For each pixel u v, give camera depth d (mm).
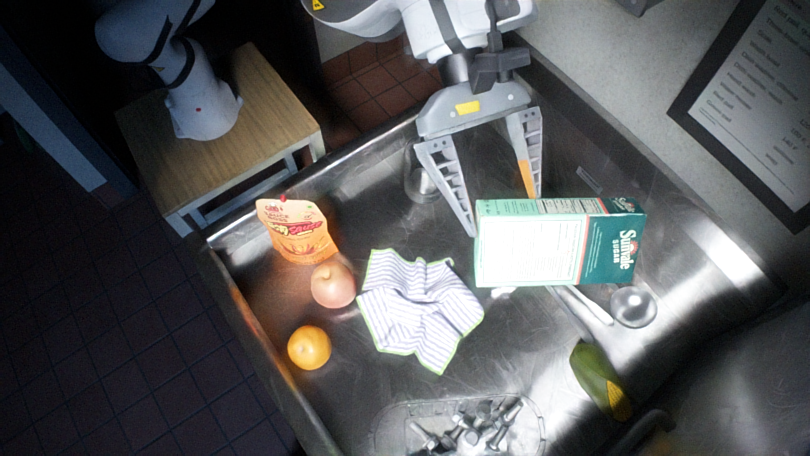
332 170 890
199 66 972
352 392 769
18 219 1850
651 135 737
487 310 837
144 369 1595
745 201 645
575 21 737
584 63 773
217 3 2472
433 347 804
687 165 706
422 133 466
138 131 1140
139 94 2168
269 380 707
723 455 393
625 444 550
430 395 769
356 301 840
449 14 430
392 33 564
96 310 1685
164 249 1807
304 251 818
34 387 1541
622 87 733
